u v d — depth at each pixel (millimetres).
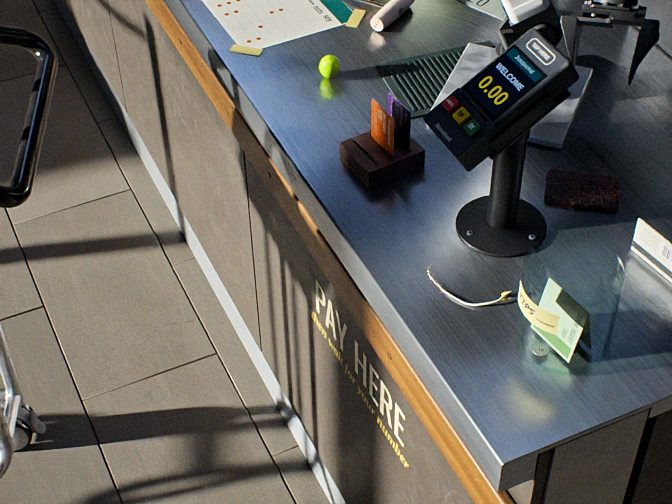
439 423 1461
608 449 1302
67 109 3190
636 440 1317
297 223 1773
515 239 1455
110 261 2756
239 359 2529
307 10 1852
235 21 1832
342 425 1962
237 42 1790
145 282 2704
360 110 1663
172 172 2650
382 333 1559
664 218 1488
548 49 1303
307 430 2211
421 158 1555
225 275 2464
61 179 2977
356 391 1819
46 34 3457
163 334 2586
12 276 2726
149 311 2637
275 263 2039
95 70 3269
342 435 1983
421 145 1603
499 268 1428
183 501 2269
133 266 2743
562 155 1582
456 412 1295
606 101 1668
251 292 2285
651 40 1474
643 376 1301
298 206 1739
